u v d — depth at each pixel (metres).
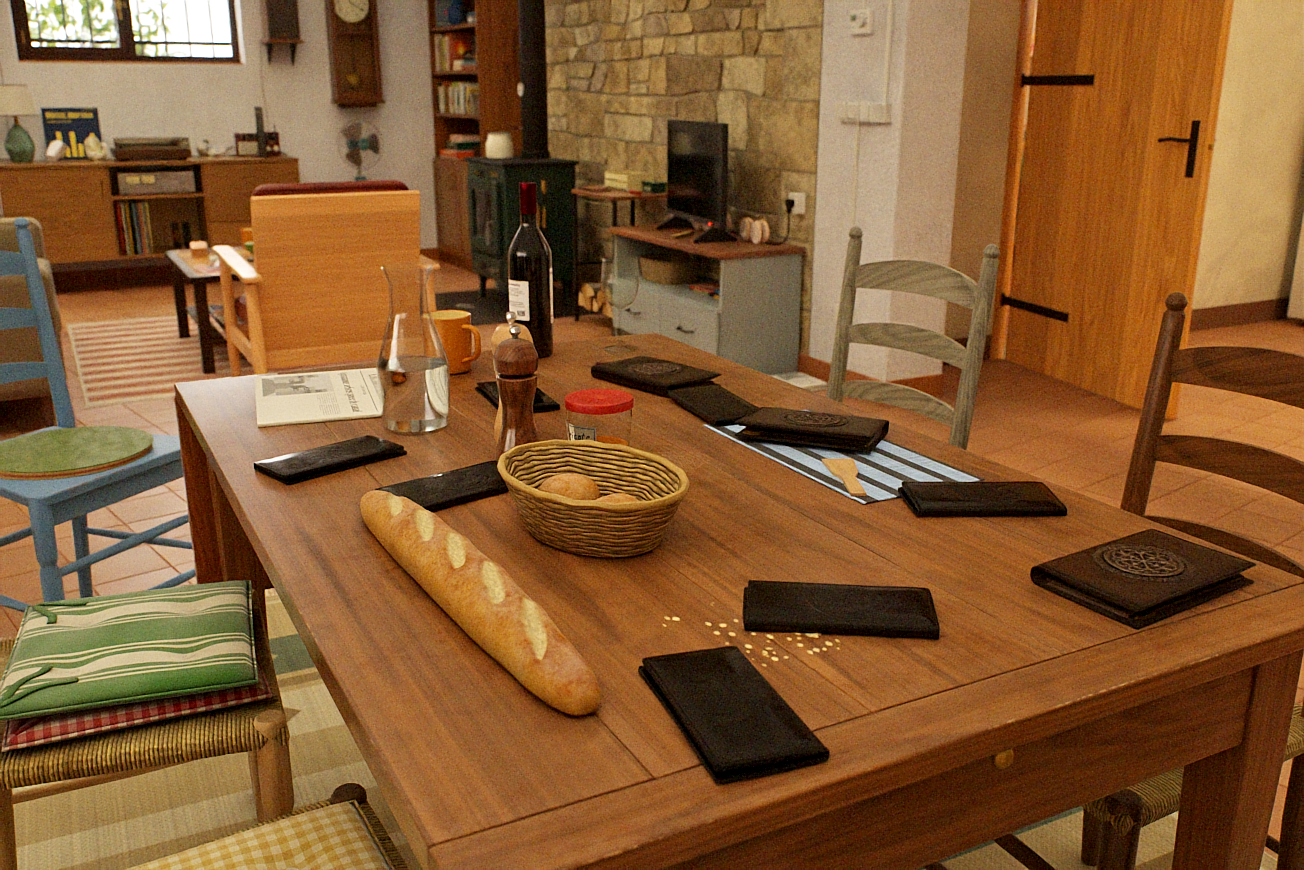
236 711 1.461
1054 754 0.964
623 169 6.350
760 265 4.850
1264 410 4.531
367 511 1.223
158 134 7.372
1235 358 1.564
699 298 5.091
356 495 1.345
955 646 0.983
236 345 4.432
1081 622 1.028
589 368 1.959
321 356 4.168
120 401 4.628
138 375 5.041
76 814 1.994
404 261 4.243
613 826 0.743
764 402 1.748
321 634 1.003
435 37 7.969
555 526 1.164
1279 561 1.507
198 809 2.009
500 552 1.181
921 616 1.011
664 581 1.112
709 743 0.814
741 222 5.109
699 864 0.806
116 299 6.876
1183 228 4.214
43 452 2.414
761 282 4.874
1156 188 4.325
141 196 7.027
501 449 1.443
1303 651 1.095
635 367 1.867
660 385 1.774
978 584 1.106
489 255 6.609
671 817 0.752
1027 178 5.055
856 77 4.489
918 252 4.499
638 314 5.465
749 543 1.205
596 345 2.134
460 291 7.144
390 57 7.920
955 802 0.919
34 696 1.383
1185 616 1.040
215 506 1.859
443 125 8.168
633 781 0.791
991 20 4.876
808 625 1.002
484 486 1.345
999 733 0.864
